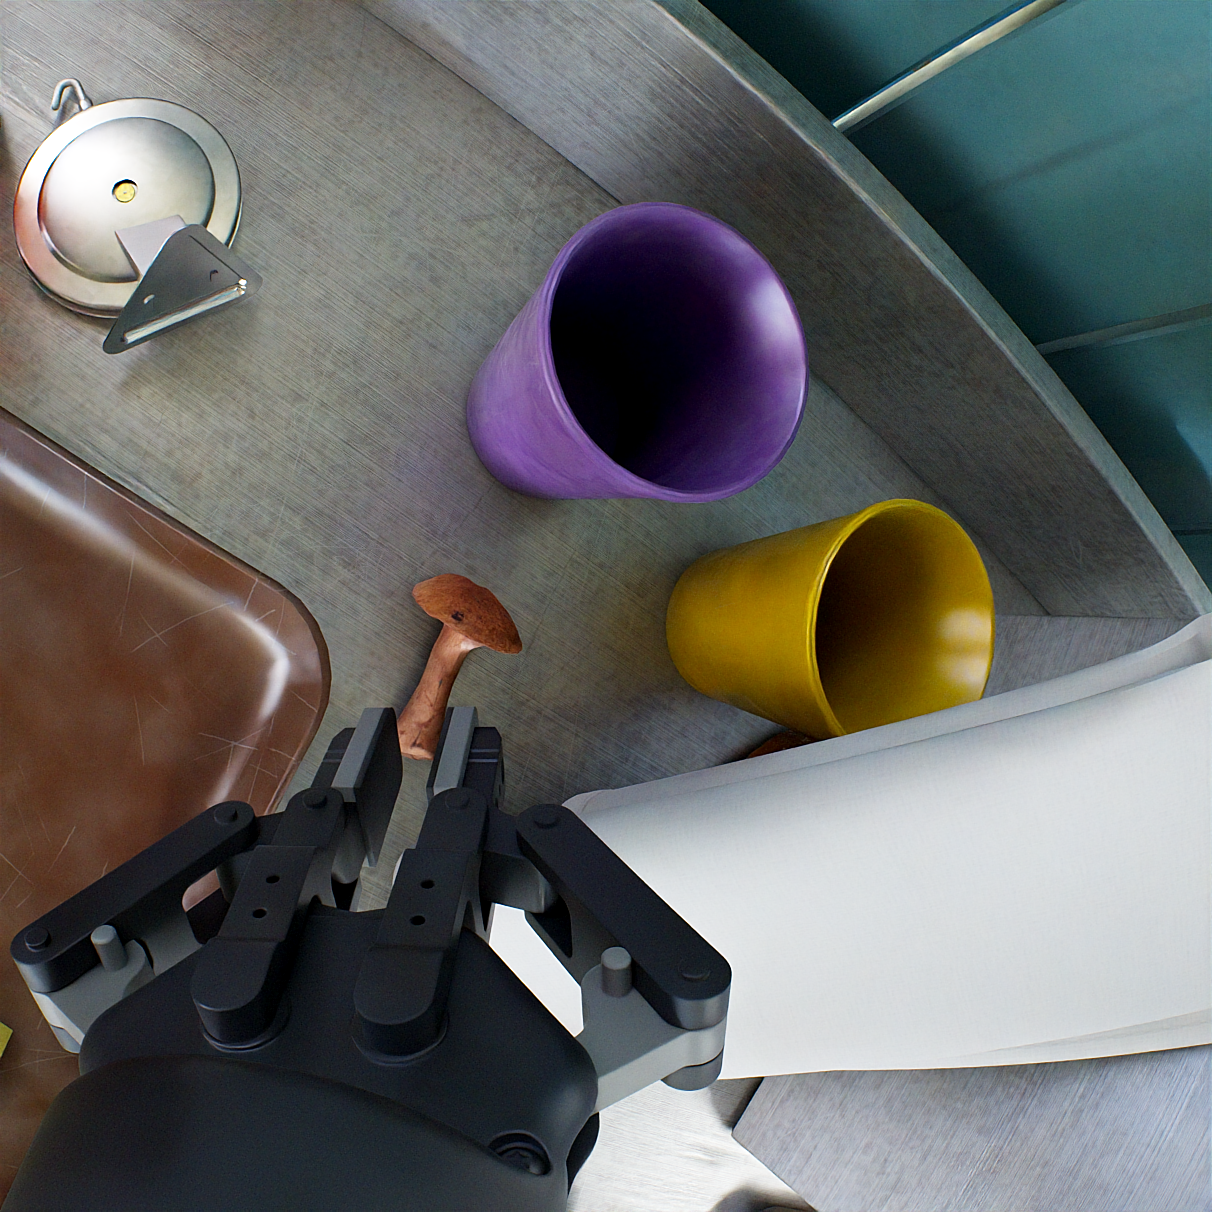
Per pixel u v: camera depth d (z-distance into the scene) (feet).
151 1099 0.254
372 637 0.879
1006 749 0.545
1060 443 0.950
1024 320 1.080
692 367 0.853
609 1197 1.003
